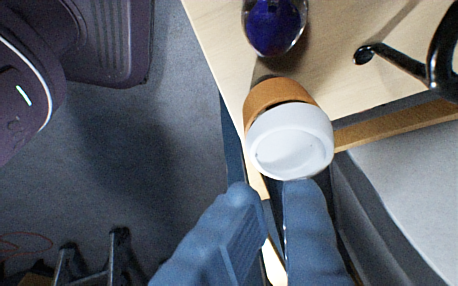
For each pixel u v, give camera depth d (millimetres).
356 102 356
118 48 793
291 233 108
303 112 221
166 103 1166
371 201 958
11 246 1806
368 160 927
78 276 2238
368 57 306
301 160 260
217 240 119
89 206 1621
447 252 681
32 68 450
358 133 921
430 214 743
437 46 201
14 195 1486
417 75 239
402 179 835
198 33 276
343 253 2433
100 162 1376
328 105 355
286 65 309
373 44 297
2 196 1481
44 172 1389
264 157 252
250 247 138
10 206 1543
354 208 1251
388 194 815
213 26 272
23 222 1657
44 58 482
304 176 259
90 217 1699
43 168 1369
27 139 454
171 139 1311
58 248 1909
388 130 885
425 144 899
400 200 791
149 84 1096
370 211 1012
